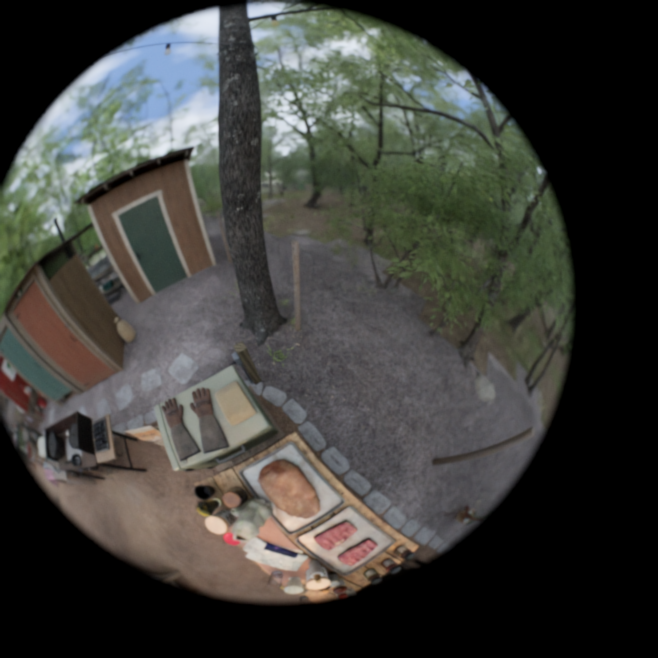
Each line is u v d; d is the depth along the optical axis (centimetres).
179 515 59.1
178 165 223.4
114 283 383.7
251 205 124.3
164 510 58.5
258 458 63.0
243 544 22.5
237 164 96.1
